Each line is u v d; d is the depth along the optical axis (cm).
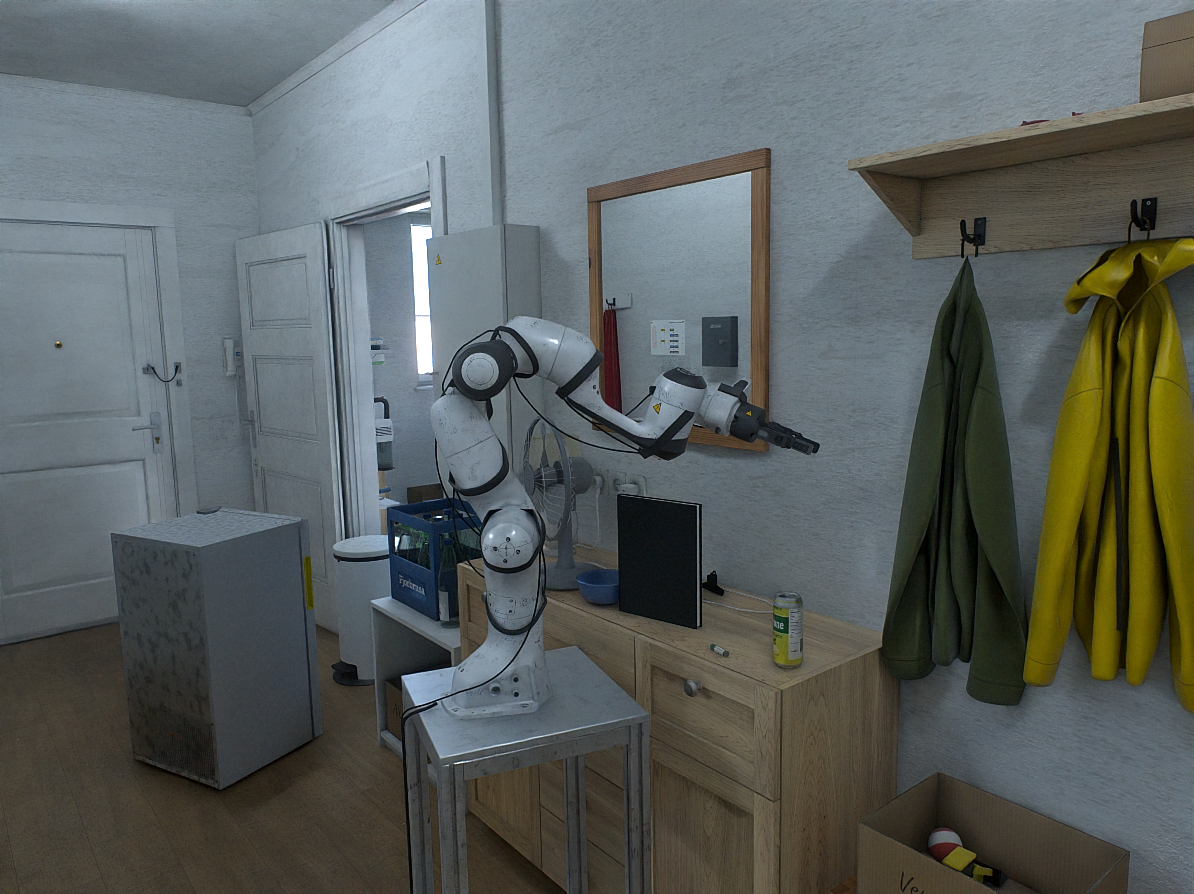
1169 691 146.0
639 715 162.5
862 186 182.2
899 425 181.1
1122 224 142.7
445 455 163.1
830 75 185.6
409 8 325.5
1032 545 161.7
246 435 494.1
